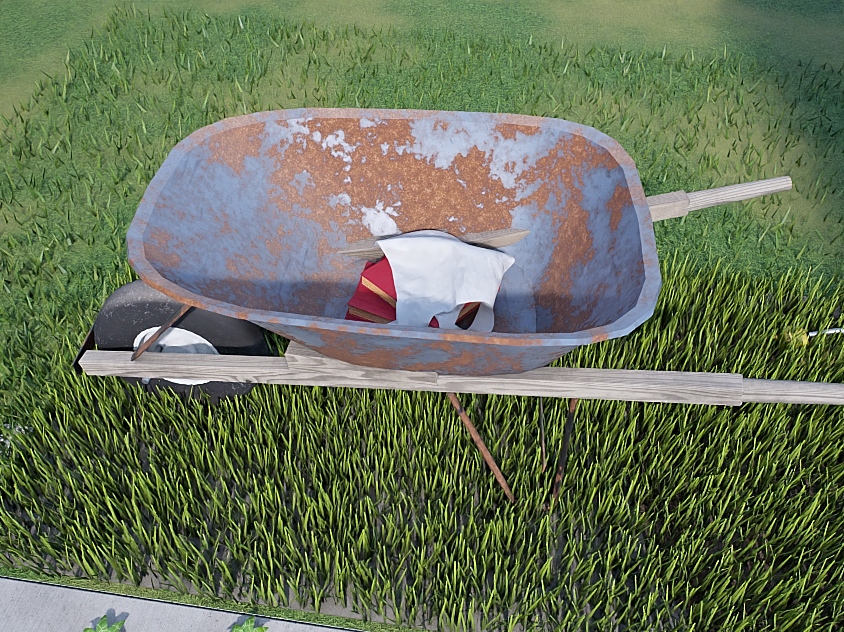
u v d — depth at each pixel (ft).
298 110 5.061
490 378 4.369
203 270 4.359
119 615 4.690
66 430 5.282
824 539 5.044
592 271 4.572
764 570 4.963
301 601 4.749
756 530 4.974
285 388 5.760
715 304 6.719
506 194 5.220
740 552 5.051
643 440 5.645
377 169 5.186
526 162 5.120
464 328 4.849
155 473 5.075
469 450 5.597
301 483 5.165
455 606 4.674
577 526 5.064
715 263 6.636
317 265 5.148
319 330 3.925
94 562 4.929
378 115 5.066
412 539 5.077
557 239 5.099
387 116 5.065
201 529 4.919
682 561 4.757
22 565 4.756
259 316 3.690
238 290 4.486
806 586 4.778
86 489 5.181
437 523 5.170
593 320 4.259
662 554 4.842
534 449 5.508
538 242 5.230
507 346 3.839
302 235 5.151
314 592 4.570
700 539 4.870
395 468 5.476
